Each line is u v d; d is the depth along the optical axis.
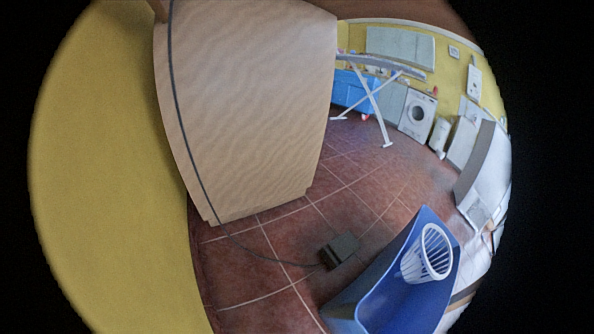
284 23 0.218
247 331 0.201
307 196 0.644
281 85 0.316
